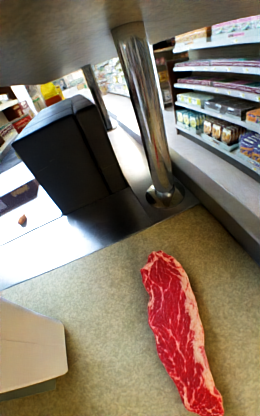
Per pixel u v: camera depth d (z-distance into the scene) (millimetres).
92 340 132
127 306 147
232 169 1493
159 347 110
